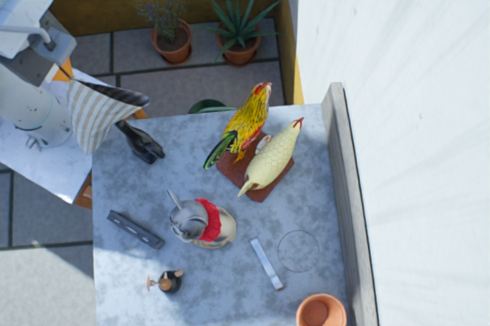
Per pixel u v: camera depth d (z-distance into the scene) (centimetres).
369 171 74.4
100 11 172.8
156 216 89.0
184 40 175.0
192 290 85.3
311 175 91.9
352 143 84.1
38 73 50.8
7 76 78.3
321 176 91.9
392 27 56.5
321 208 90.1
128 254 86.9
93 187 90.3
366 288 74.4
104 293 84.7
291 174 91.9
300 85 139.9
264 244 88.0
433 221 49.6
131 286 85.2
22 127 94.7
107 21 181.0
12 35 39.9
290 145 82.6
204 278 86.0
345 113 83.0
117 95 75.4
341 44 84.4
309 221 89.4
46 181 104.7
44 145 106.0
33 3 40.8
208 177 91.4
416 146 53.0
